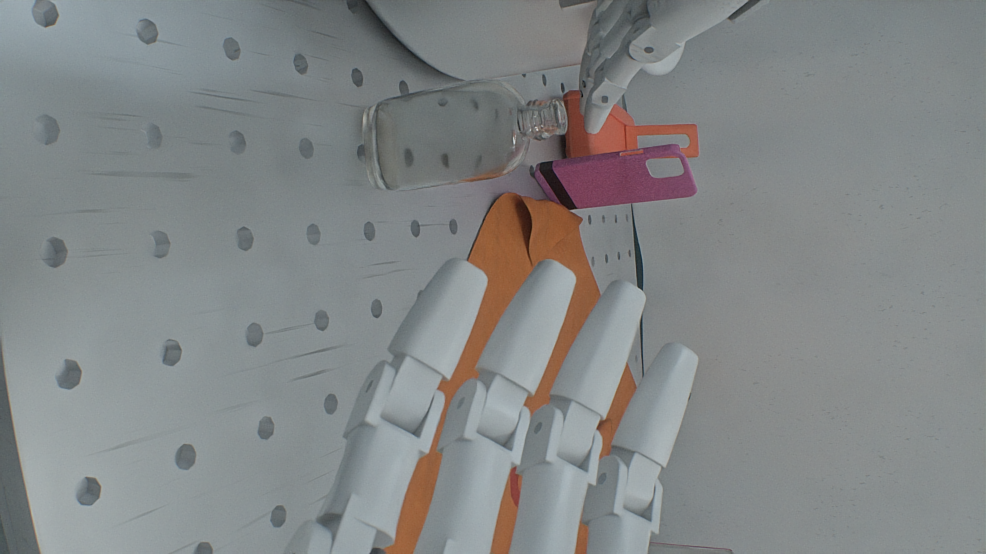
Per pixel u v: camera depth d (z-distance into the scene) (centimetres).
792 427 88.7
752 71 86.4
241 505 32.5
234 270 33.1
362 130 42.6
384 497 11.5
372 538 11.0
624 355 15.5
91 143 26.2
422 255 48.1
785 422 89.2
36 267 23.9
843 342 83.6
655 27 24.6
